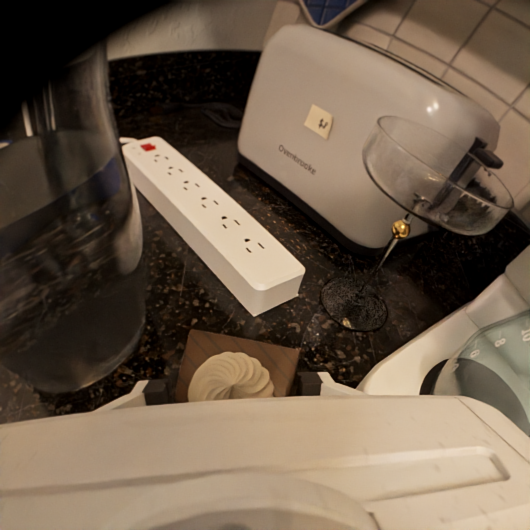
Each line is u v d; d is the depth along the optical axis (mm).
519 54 159
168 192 194
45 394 151
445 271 370
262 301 225
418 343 251
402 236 204
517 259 226
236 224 215
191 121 270
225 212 213
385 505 64
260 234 222
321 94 171
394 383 229
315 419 89
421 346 252
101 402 171
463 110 159
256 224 223
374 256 320
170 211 207
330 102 175
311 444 78
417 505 66
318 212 277
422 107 154
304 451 75
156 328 200
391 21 176
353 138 196
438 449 87
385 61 138
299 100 183
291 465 72
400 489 74
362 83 152
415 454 84
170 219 215
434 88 145
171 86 229
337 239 290
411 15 161
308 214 284
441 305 343
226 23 174
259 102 196
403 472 79
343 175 230
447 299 352
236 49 231
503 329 171
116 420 72
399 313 309
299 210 295
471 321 294
